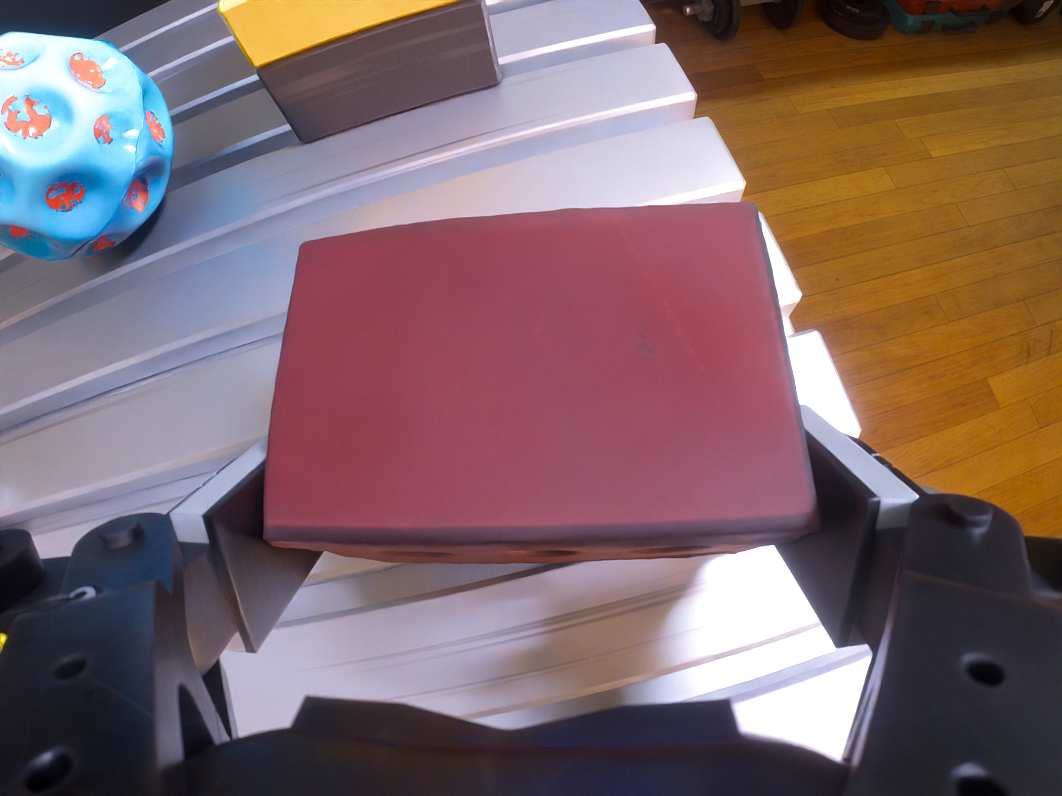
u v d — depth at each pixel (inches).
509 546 2.88
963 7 40.10
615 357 2.95
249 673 4.52
